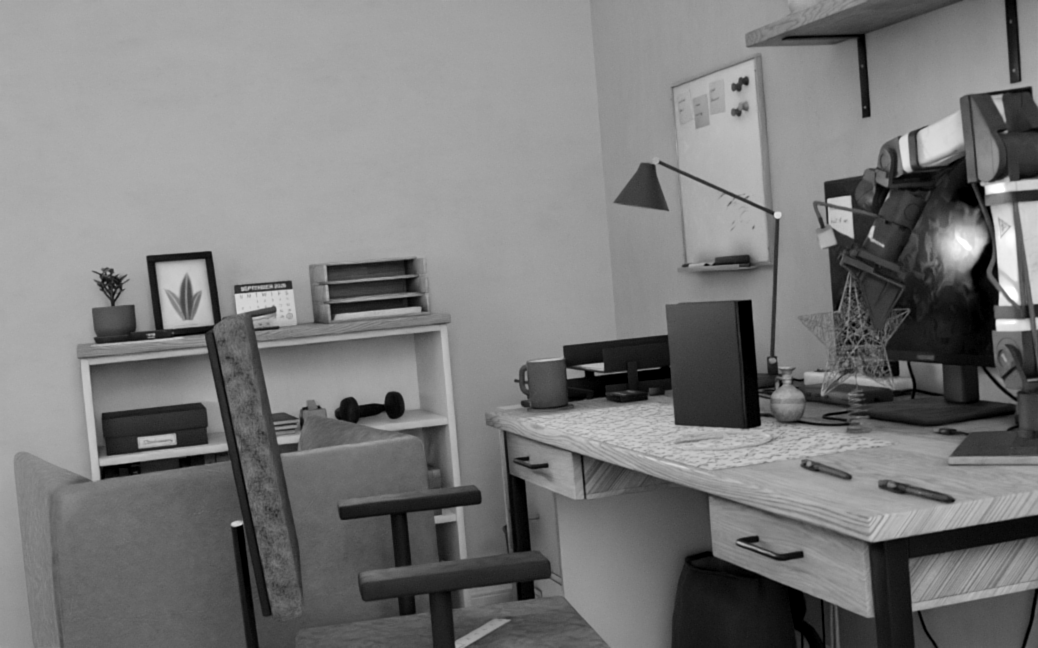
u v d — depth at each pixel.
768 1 2.868
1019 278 1.677
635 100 3.583
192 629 2.330
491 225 3.741
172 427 3.210
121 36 3.414
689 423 2.224
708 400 2.187
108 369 3.398
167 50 3.451
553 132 3.795
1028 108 1.720
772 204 2.936
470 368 3.731
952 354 2.061
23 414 3.358
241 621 2.369
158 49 3.444
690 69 3.253
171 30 3.453
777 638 2.447
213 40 3.488
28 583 2.723
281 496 1.707
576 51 3.812
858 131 2.591
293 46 3.554
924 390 2.467
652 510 2.889
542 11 3.776
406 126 3.657
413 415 3.506
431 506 2.197
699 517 2.926
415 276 3.497
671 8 3.321
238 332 1.675
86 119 3.391
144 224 3.442
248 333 1.714
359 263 3.521
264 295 3.425
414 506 2.192
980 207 1.963
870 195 2.014
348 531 2.456
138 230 3.437
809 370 2.854
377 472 2.488
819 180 2.742
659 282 3.549
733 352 2.135
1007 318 1.703
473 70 3.715
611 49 3.705
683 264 3.265
